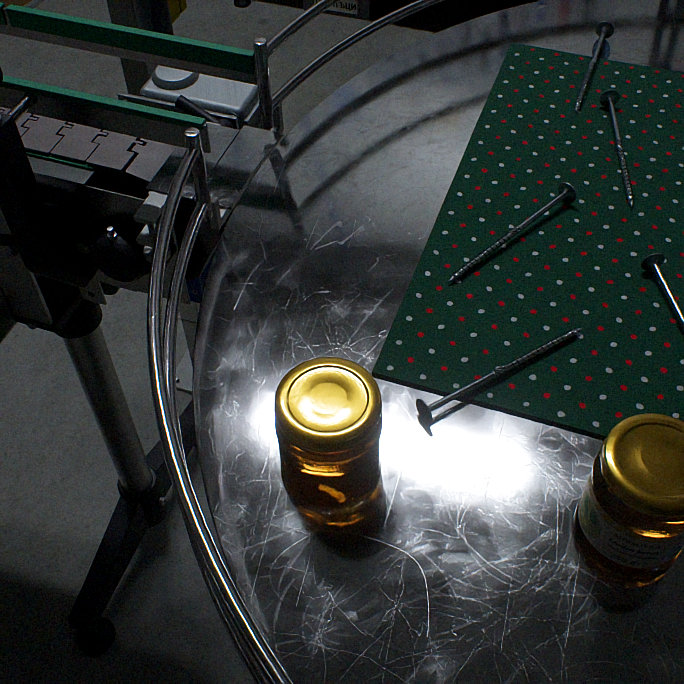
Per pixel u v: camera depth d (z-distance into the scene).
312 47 2.441
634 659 0.510
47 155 0.817
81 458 1.601
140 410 1.667
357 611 0.531
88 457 1.602
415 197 0.767
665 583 0.539
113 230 0.800
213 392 0.636
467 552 0.554
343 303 0.689
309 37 2.473
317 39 2.466
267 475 0.592
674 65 0.888
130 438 1.269
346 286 0.701
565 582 0.540
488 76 0.881
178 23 2.530
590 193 0.762
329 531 0.565
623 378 0.634
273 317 0.681
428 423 0.611
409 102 0.855
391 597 0.536
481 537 0.560
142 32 0.788
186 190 0.777
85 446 1.617
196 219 0.702
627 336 0.659
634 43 0.914
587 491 0.530
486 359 0.647
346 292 0.697
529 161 0.790
